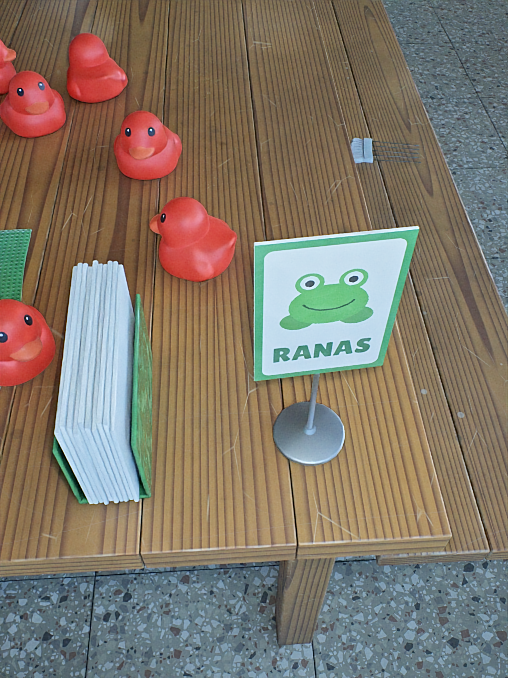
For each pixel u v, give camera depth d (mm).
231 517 516
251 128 860
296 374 480
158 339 632
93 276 512
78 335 475
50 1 1101
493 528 808
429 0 2745
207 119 874
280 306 416
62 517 517
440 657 1124
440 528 510
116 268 520
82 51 864
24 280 683
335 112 884
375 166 1279
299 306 419
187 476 539
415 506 522
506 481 849
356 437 562
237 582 1206
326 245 378
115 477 486
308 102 900
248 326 642
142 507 526
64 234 729
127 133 747
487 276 1086
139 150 749
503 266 1732
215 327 642
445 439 889
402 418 574
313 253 382
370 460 548
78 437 430
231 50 993
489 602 1182
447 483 847
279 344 448
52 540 505
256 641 1141
